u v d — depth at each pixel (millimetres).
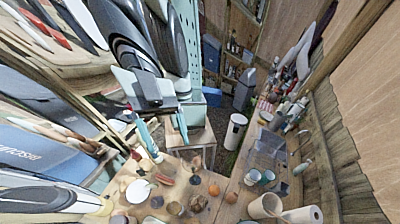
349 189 409
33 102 747
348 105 593
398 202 317
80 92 779
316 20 1615
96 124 1008
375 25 737
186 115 532
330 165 515
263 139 970
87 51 836
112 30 113
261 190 636
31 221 329
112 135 1141
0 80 728
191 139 677
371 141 427
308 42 969
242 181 628
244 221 445
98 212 372
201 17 1849
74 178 416
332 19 1392
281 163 760
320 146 618
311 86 949
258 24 1602
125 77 127
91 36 850
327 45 1184
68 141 461
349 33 775
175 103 169
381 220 310
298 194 695
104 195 446
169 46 311
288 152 832
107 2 109
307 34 955
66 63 734
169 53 322
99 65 821
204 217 517
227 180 610
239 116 1343
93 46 827
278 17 1684
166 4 282
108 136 1074
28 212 251
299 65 1003
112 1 112
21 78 763
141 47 123
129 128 1214
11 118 414
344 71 751
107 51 903
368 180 368
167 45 312
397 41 570
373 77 560
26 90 740
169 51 318
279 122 783
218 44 1846
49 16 798
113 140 1145
